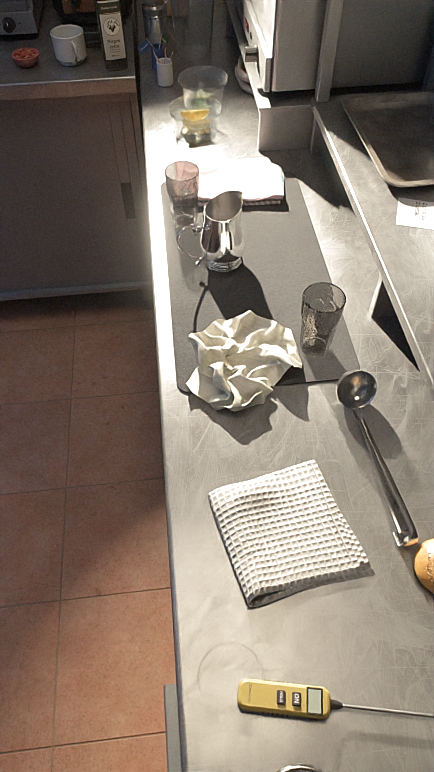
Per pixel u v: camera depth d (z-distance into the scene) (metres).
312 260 1.023
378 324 0.932
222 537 0.711
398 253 0.855
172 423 0.820
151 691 1.420
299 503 0.737
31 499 1.735
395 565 0.694
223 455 0.788
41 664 1.459
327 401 0.841
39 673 1.447
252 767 0.573
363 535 0.717
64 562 1.617
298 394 0.849
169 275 1.003
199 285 0.987
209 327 0.887
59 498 1.736
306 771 0.457
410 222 0.898
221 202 0.961
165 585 1.576
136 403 1.946
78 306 2.226
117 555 1.628
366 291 0.978
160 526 1.679
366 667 0.627
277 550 0.700
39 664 1.459
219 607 0.666
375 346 0.904
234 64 1.487
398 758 0.576
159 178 1.184
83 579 1.588
